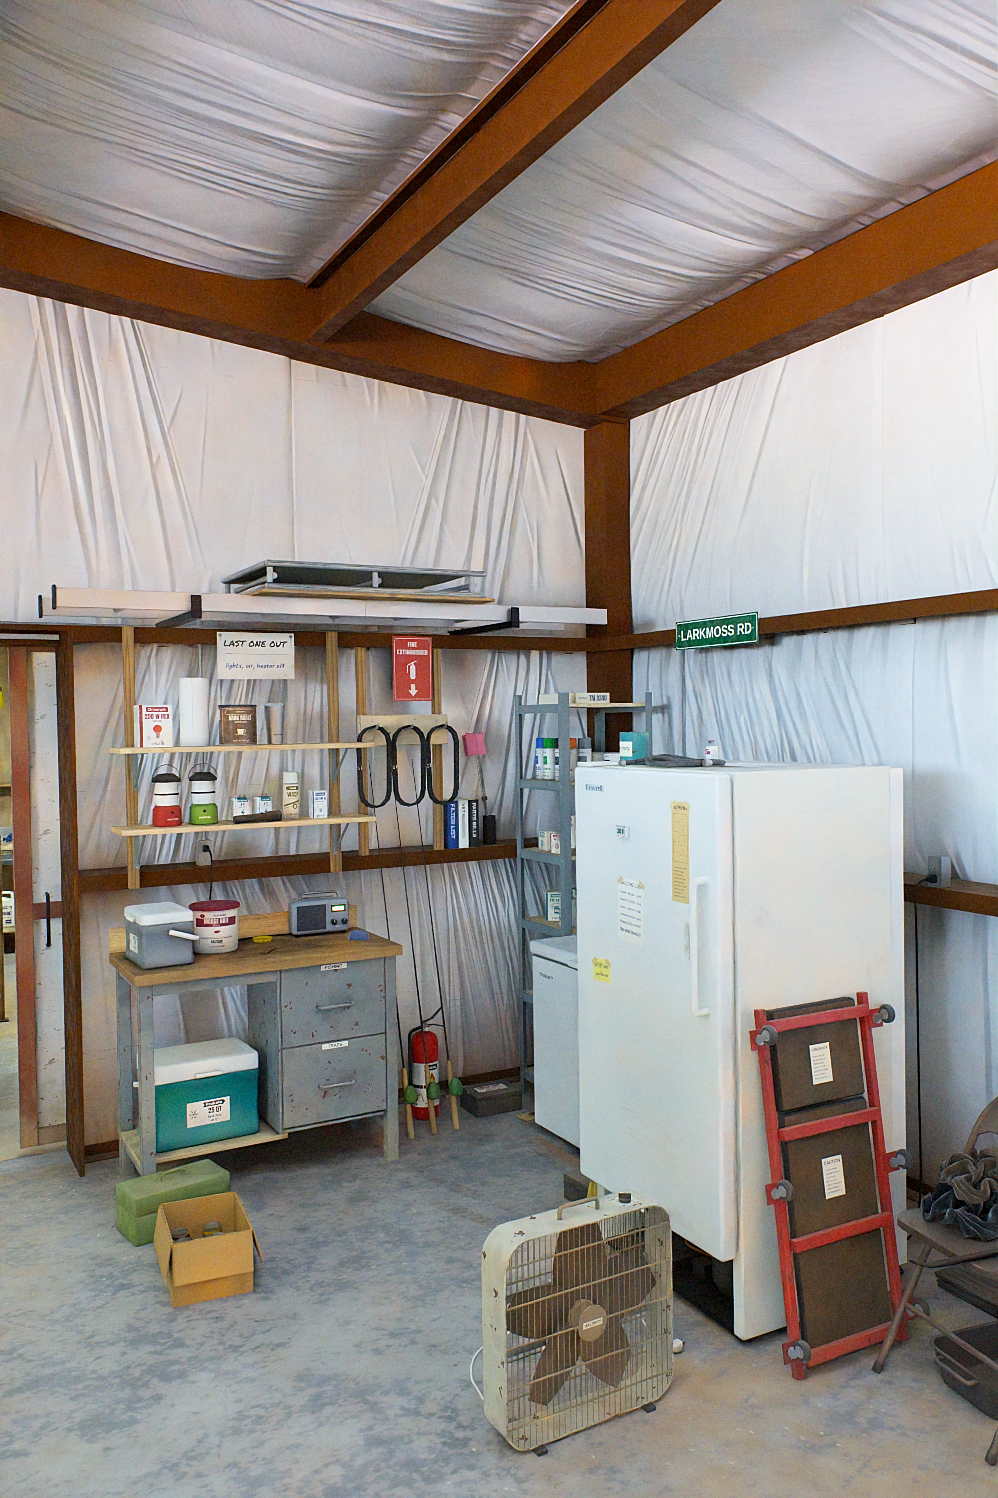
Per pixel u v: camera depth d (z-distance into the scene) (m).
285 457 5.276
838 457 4.670
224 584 5.157
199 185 4.157
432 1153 4.900
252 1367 3.306
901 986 3.636
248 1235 3.728
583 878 3.897
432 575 4.984
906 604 4.127
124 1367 3.320
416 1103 5.302
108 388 4.900
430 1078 5.159
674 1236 3.973
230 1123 4.604
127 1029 4.717
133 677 4.734
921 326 4.299
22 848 4.949
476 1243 4.056
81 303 4.829
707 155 3.733
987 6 2.955
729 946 3.302
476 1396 3.147
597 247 4.407
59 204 4.390
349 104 3.599
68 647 4.652
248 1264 3.710
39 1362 3.356
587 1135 3.918
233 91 3.563
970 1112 4.191
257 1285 3.782
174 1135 4.492
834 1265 3.310
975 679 4.119
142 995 4.327
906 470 4.370
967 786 4.163
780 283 4.650
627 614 5.939
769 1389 3.162
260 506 5.222
